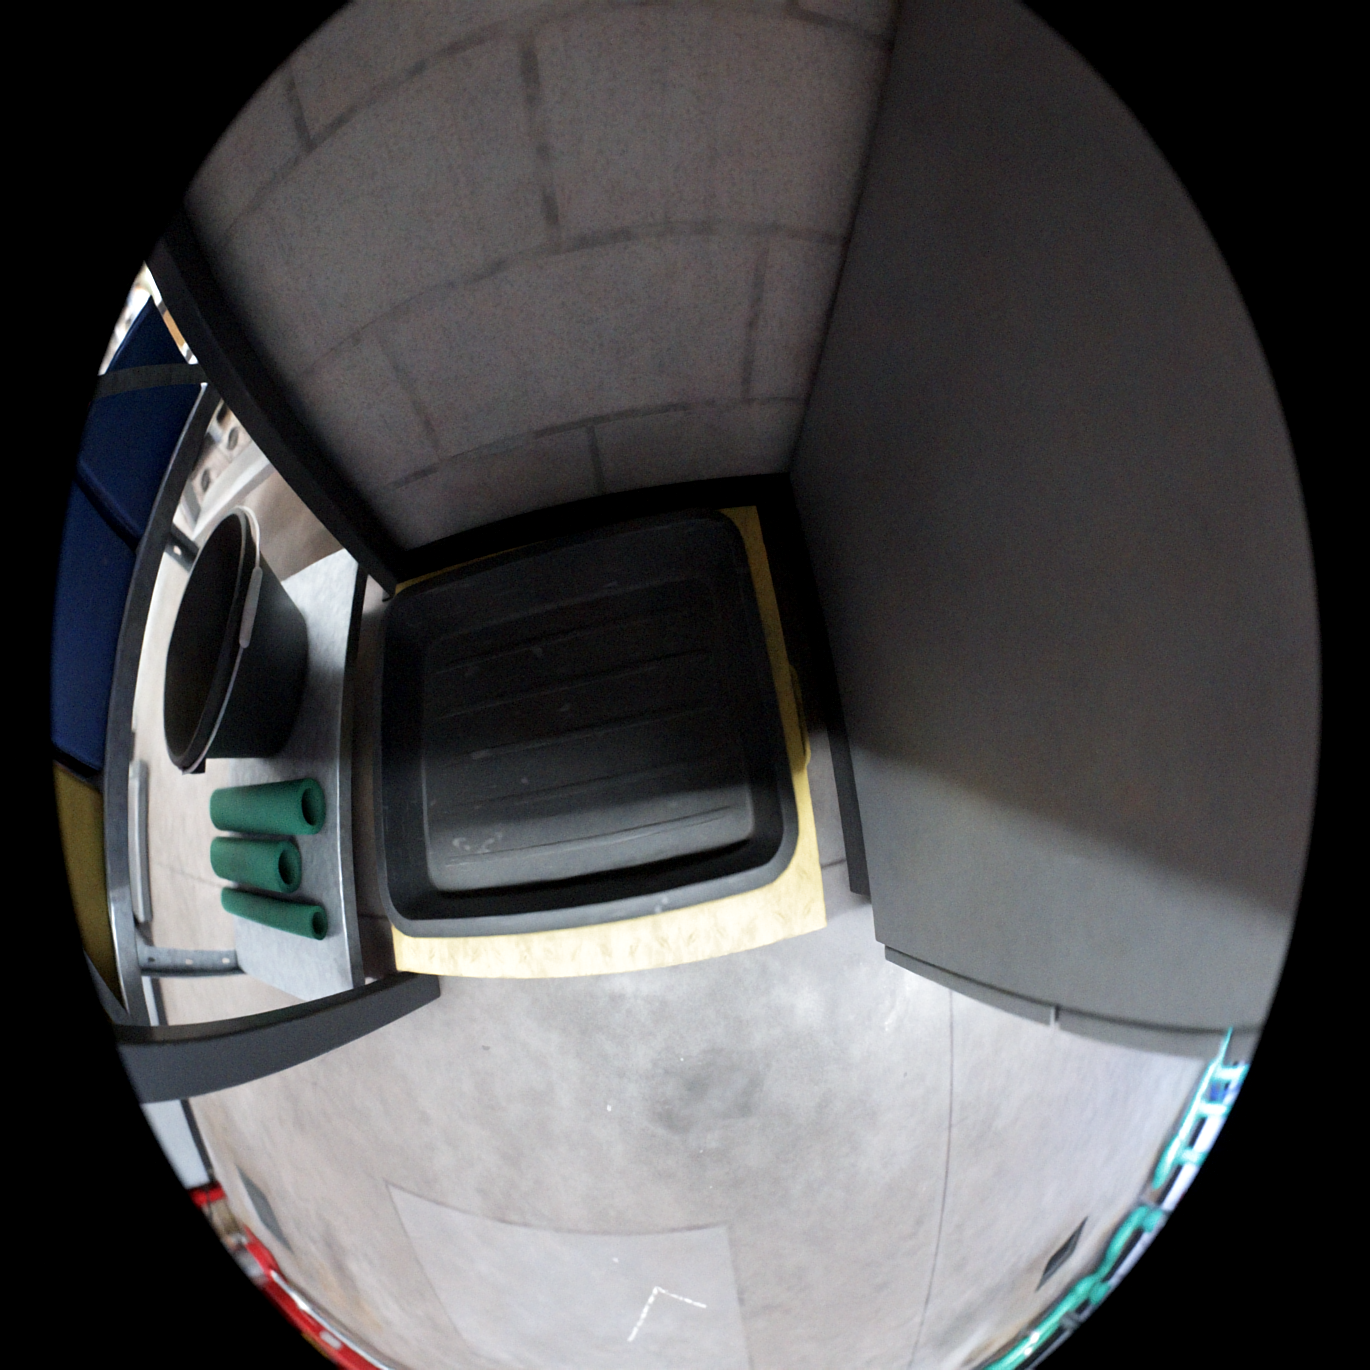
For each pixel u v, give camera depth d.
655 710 0.432
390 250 0.208
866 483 0.366
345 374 0.286
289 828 0.367
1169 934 0.073
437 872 0.385
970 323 0.177
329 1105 0.388
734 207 0.266
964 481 0.228
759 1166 0.428
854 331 0.320
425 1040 0.458
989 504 0.208
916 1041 0.472
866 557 0.392
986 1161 0.389
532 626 0.452
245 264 0.106
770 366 0.434
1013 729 0.211
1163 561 0.085
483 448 0.455
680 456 0.548
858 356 0.325
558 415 0.447
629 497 0.591
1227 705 0.051
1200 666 0.068
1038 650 0.183
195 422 0.145
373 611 0.623
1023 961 0.188
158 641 0.610
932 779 0.313
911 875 0.351
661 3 0.094
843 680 0.488
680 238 0.290
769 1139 0.441
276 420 0.238
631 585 0.462
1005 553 0.201
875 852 0.431
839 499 0.431
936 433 0.246
